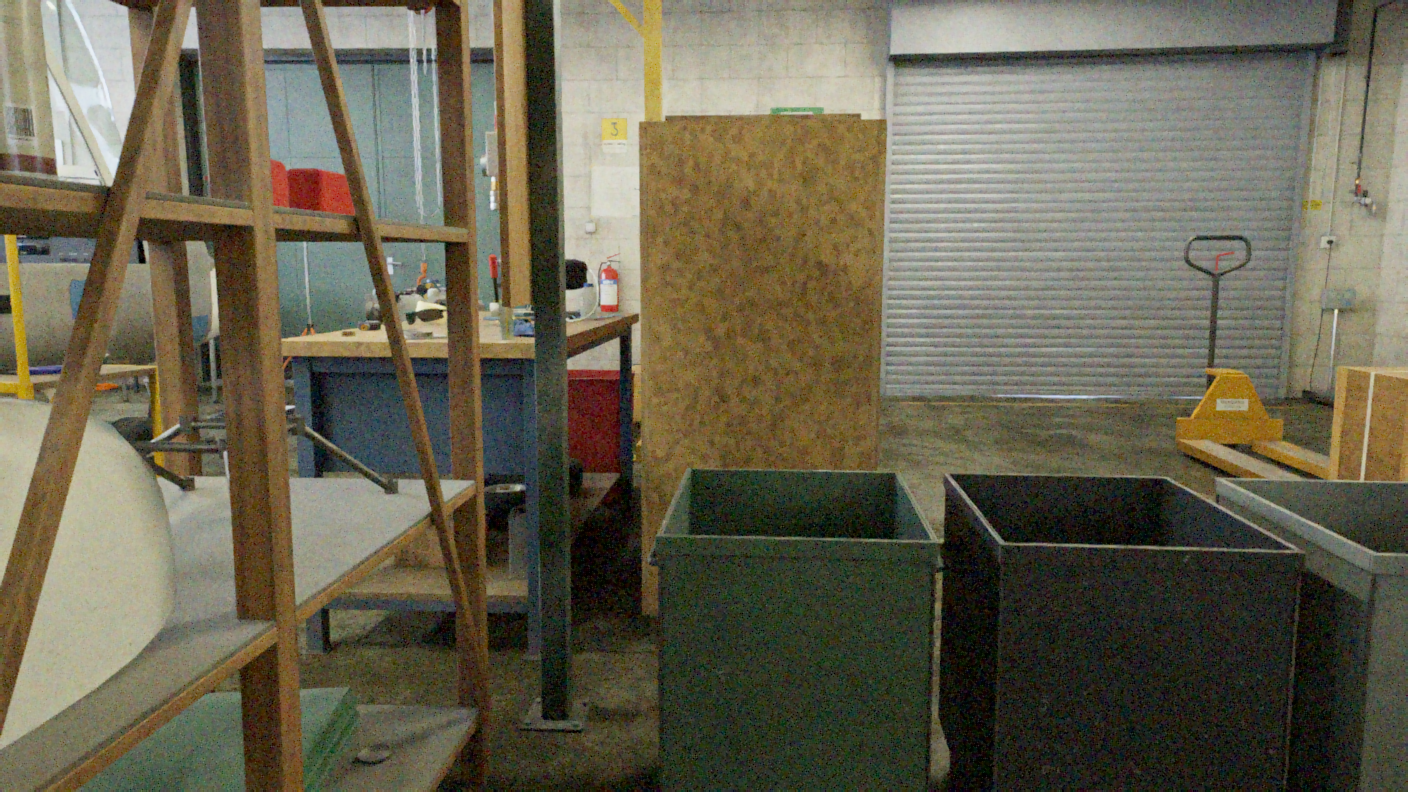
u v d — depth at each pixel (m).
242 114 1.080
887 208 7.721
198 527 1.561
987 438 5.905
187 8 0.939
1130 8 7.204
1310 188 7.423
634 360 8.112
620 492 4.291
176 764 1.572
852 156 2.437
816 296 2.488
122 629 1.002
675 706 1.548
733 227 2.481
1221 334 7.683
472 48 7.913
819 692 1.528
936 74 7.631
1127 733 1.500
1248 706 1.481
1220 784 1.500
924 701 1.517
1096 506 1.954
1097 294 7.719
